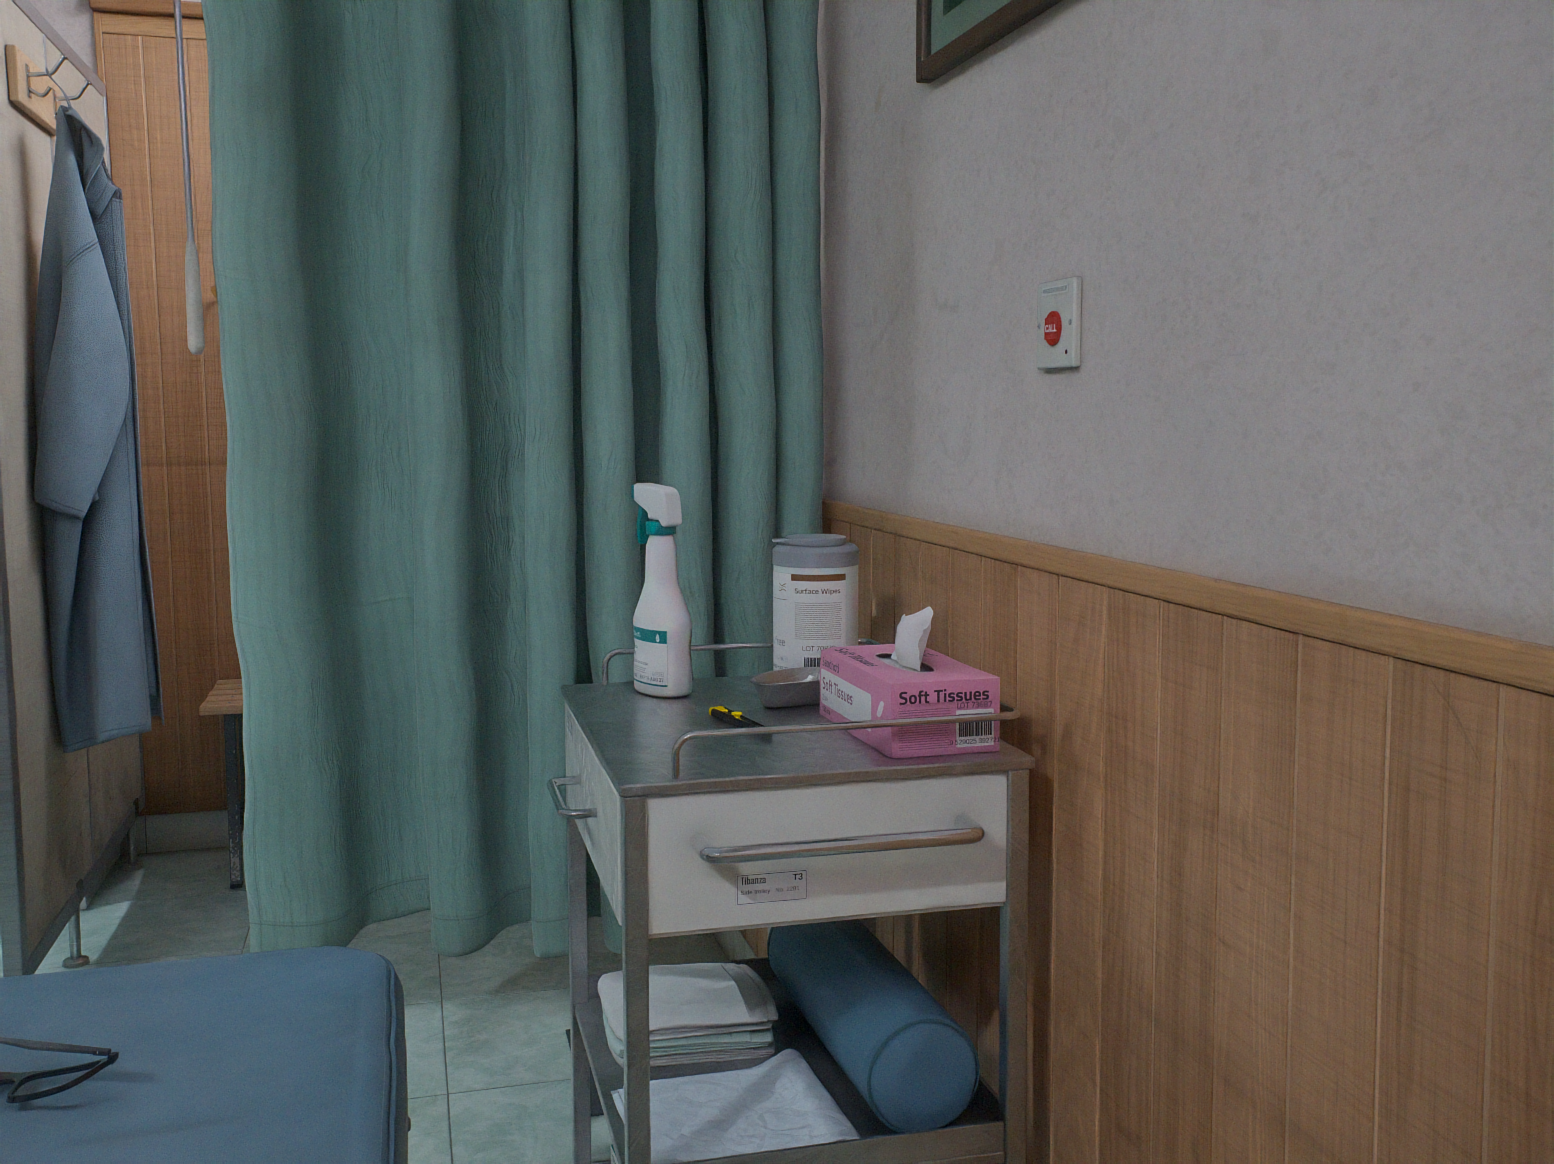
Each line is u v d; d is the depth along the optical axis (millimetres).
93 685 2868
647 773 1372
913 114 1845
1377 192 984
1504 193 874
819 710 1656
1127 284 1319
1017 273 1551
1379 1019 998
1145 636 1288
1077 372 1420
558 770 2054
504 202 2115
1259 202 1116
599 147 2003
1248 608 1124
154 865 3733
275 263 1956
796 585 1748
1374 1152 1010
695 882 1366
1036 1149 1554
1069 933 1457
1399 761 965
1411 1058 966
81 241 2769
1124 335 1327
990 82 1607
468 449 2034
